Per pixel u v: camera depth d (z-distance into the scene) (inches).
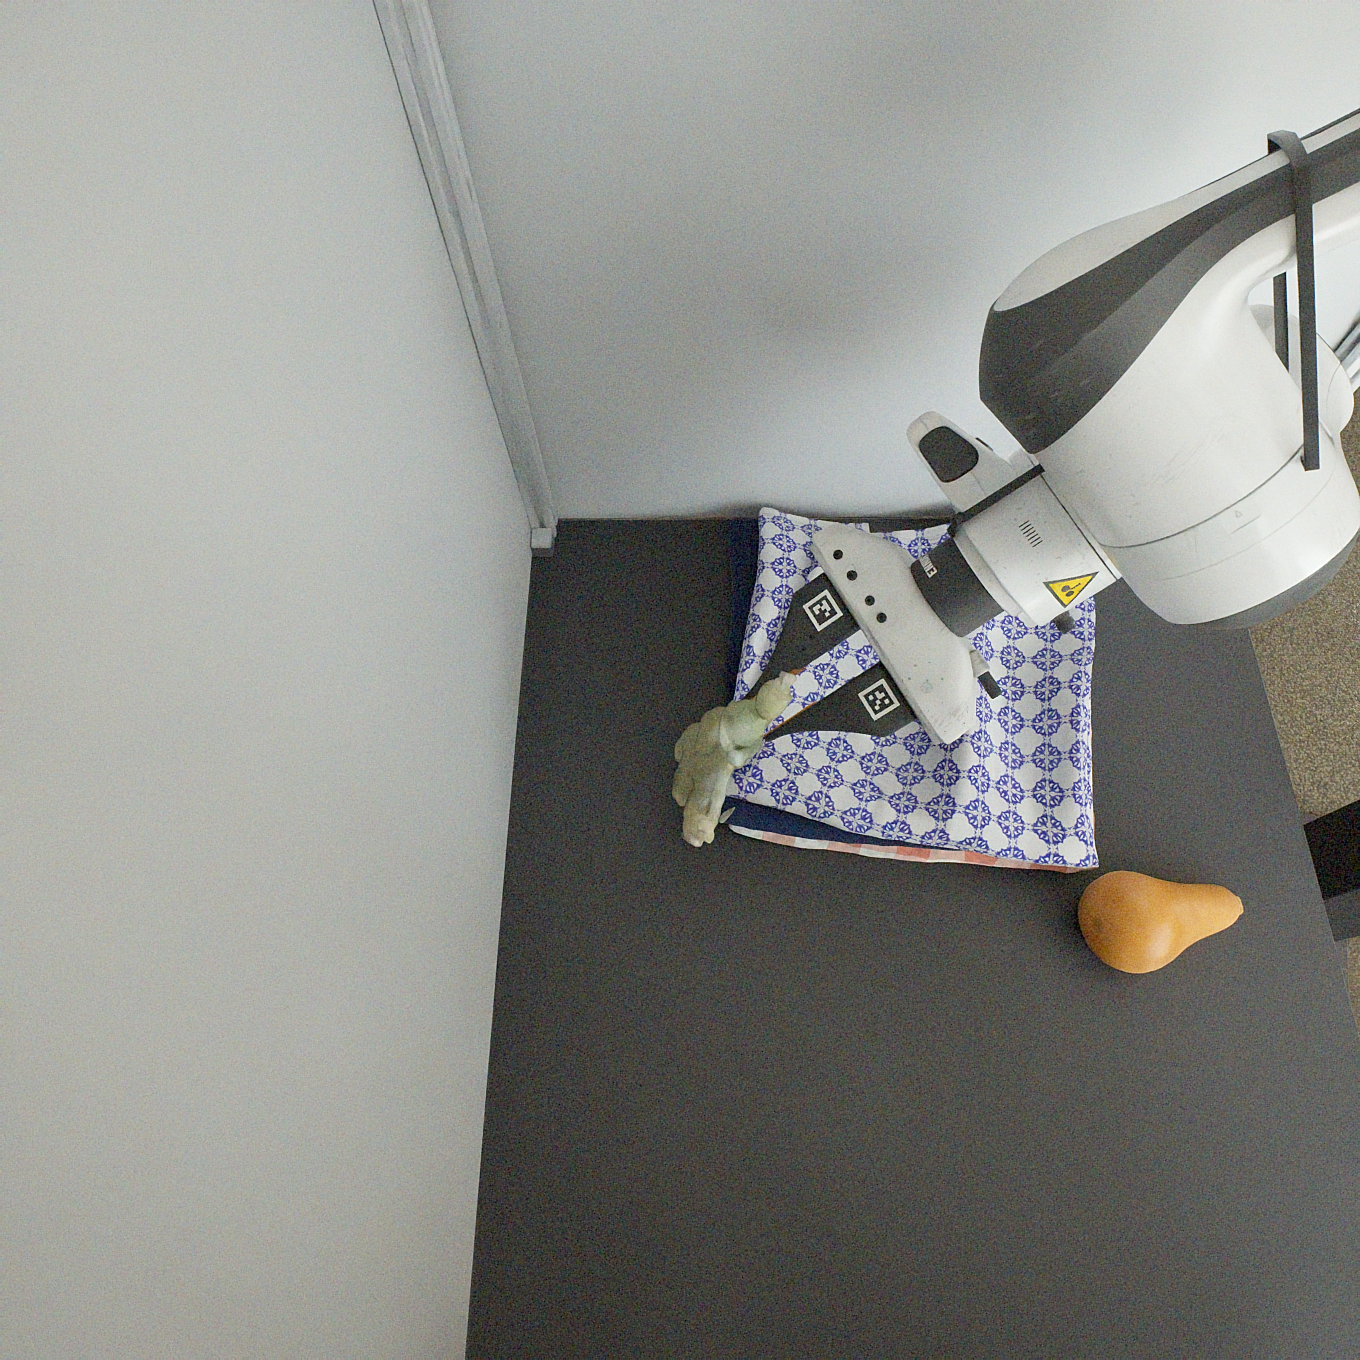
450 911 21.34
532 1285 22.77
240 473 11.64
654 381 26.07
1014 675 27.62
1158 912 23.73
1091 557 18.38
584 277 22.72
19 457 7.79
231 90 11.29
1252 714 28.76
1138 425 13.82
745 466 29.59
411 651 18.58
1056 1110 24.19
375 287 16.45
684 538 31.90
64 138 8.29
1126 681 29.32
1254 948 25.80
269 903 12.39
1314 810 58.69
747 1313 22.43
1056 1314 22.27
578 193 20.56
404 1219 17.80
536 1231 23.26
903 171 19.99
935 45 17.52
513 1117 24.39
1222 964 25.64
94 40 8.67
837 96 18.47
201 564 10.72
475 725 23.81
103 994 8.88
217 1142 10.96
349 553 15.30
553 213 21.04
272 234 12.45
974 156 19.64
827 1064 24.79
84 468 8.64
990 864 26.34
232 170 11.35
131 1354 9.18
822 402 26.81
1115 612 30.37
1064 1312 22.29
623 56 17.77
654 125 19.07
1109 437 14.11
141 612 9.55
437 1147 20.09
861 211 20.94
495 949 25.92
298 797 13.32
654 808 27.90
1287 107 18.49
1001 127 19.03
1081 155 19.58
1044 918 26.29
